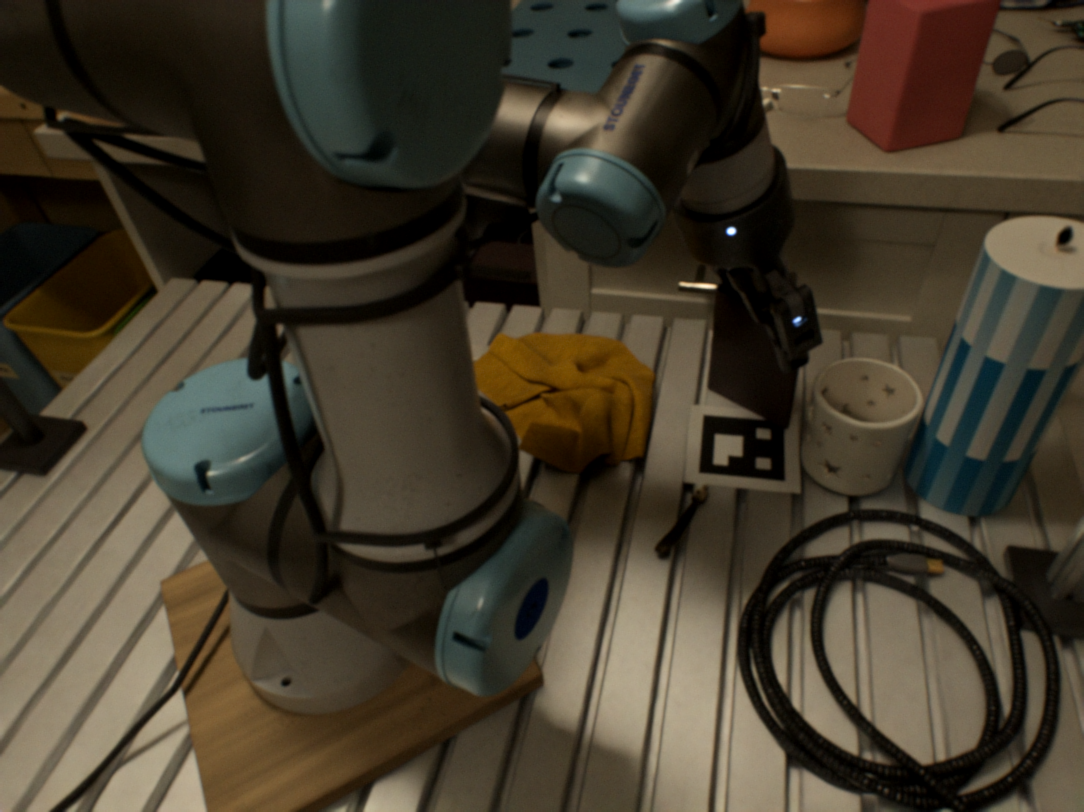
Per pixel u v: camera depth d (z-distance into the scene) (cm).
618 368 71.9
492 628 32.1
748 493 60.4
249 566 38.8
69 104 24.6
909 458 59.1
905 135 71.5
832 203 76.8
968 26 65.7
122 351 80.9
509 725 48.9
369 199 21.3
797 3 85.3
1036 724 46.1
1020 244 46.4
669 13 37.8
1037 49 86.1
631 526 60.5
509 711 49.5
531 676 49.2
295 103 18.1
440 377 27.1
